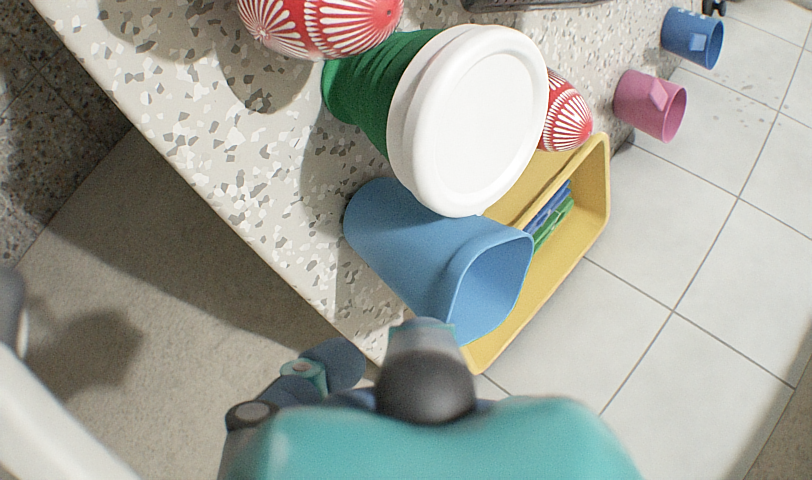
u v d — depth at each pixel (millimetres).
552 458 60
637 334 453
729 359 405
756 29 591
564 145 321
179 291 699
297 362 157
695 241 478
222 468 106
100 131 972
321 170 301
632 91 489
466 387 75
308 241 319
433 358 76
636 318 462
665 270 475
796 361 374
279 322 611
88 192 954
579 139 317
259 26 192
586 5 396
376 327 406
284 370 152
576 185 506
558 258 507
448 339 97
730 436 368
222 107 241
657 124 477
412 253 280
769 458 347
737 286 437
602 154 445
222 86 236
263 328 614
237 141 256
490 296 319
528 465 60
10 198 875
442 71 201
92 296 770
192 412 582
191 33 212
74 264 840
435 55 207
